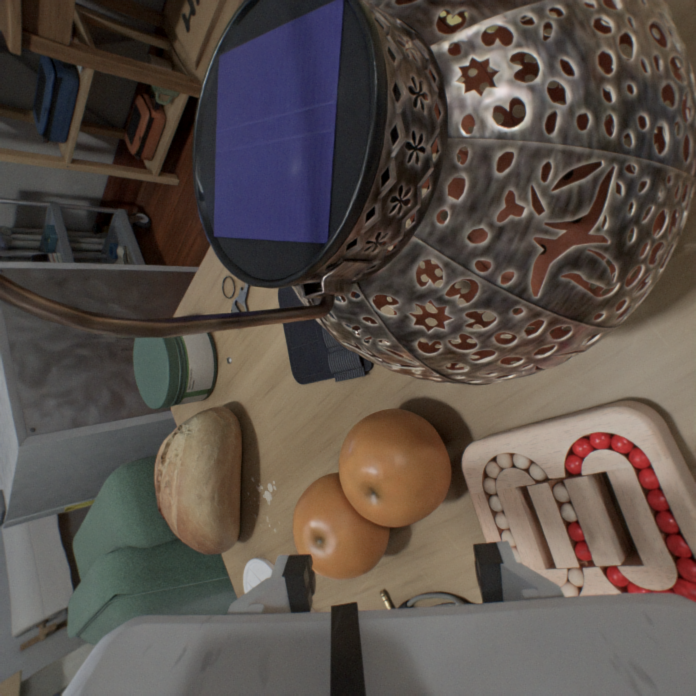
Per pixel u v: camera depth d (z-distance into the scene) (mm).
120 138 2145
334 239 107
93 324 88
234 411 497
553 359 155
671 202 128
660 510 203
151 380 510
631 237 221
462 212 119
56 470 1002
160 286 1291
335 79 105
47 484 1037
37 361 976
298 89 115
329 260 116
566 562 234
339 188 107
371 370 348
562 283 126
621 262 127
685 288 206
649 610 135
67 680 1142
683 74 127
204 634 152
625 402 221
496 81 112
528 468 253
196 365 498
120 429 987
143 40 1833
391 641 139
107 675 140
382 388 341
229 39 137
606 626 131
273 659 138
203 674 136
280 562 201
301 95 114
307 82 112
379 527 313
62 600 2120
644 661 122
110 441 1011
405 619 146
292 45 115
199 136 152
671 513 201
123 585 696
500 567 180
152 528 742
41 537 2222
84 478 1105
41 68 1654
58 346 1023
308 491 328
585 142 113
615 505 232
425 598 321
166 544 761
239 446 463
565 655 124
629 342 224
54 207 2072
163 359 484
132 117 1986
